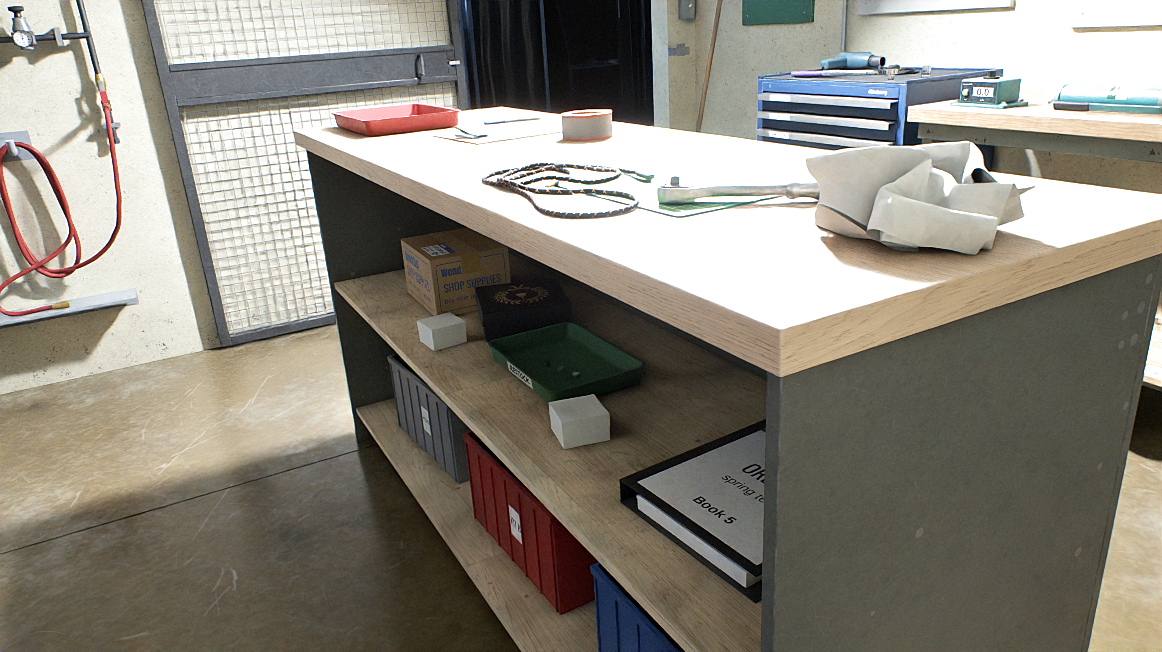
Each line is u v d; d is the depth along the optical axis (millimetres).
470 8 7292
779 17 3503
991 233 734
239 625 1734
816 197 976
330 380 2954
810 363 621
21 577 1943
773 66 3626
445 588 1808
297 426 2616
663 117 4163
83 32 2784
